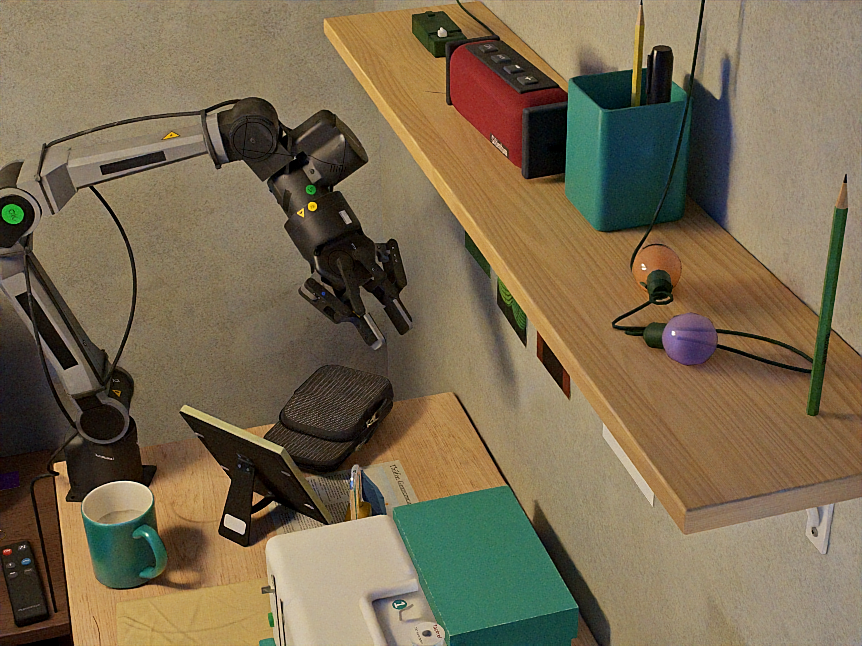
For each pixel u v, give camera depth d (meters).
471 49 1.236
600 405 0.891
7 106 1.979
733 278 1.015
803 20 0.928
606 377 0.906
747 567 1.144
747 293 0.996
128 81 2.011
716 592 1.211
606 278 1.019
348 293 1.553
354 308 1.550
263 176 1.559
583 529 1.526
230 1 1.998
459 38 1.416
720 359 0.922
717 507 0.792
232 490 1.670
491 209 1.120
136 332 2.208
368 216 2.227
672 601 1.312
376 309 2.314
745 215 1.050
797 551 1.055
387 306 1.585
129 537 1.569
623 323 0.964
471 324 1.829
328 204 1.555
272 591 1.198
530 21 1.432
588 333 0.953
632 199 1.071
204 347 2.256
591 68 1.295
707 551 1.216
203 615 1.553
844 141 0.903
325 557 1.207
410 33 1.485
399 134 1.286
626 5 1.197
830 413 0.866
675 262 1.038
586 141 1.068
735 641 1.189
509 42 1.455
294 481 1.619
